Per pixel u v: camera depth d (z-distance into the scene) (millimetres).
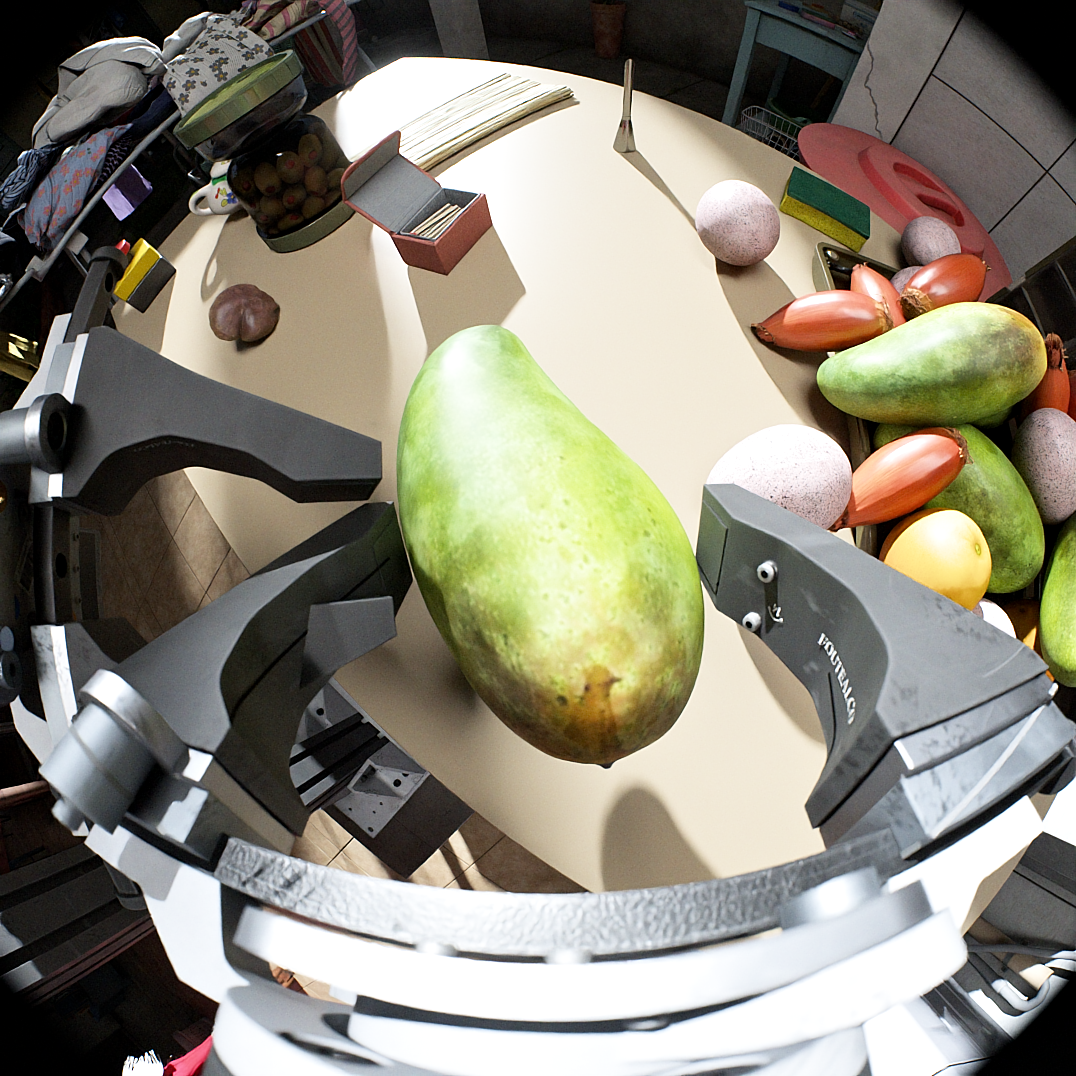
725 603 91
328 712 454
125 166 255
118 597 1134
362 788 439
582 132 262
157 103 221
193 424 66
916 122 311
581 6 1045
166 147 1950
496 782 206
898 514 154
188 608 1083
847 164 388
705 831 190
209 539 1101
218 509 244
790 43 404
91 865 99
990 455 128
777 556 74
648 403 223
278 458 76
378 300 251
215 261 289
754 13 366
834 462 151
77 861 89
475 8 736
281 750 61
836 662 59
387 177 203
